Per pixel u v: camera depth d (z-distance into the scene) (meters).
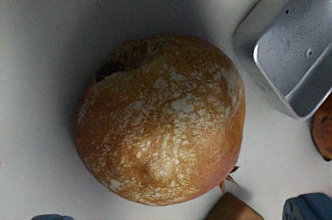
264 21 0.245
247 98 0.290
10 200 0.223
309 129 0.341
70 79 0.216
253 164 0.319
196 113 0.192
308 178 0.366
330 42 0.309
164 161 0.193
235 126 0.223
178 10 0.235
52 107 0.217
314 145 0.353
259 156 0.320
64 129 0.225
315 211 0.104
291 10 0.276
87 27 0.211
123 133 0.190
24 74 0.203
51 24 0.201
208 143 0.196
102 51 0.220
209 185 0.218
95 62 0.220
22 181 0.223
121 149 0.192
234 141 0.218
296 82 0.305
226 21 0.256
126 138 0.190
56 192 0.236
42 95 0.211
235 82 0.210
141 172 0.196
